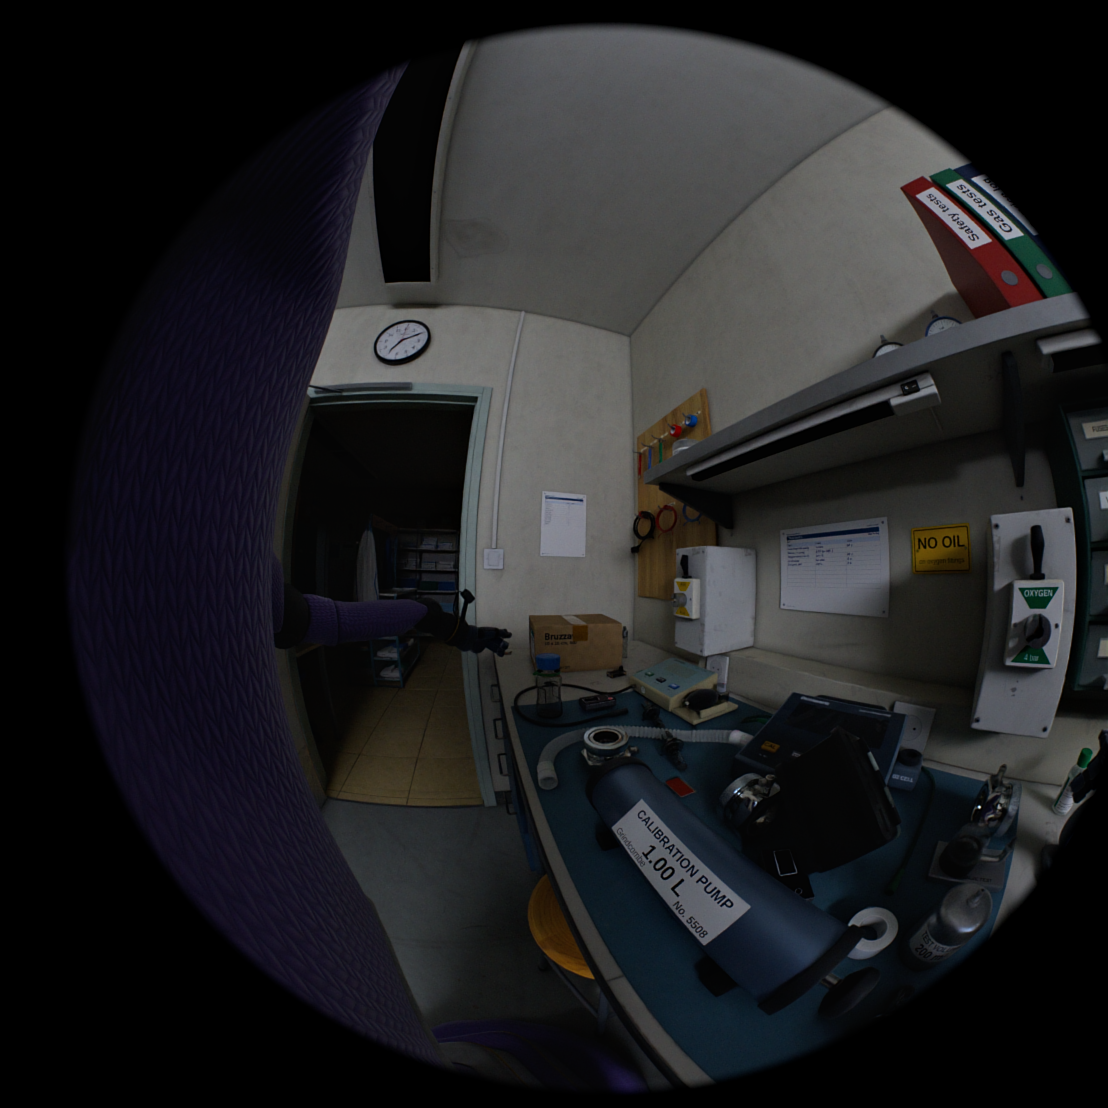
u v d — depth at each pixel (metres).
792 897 0.095
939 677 0.313
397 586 4.323
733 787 0.276
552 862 0.222
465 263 0.888
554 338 1.382
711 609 0.734
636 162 0.427
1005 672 0.129
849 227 0.290
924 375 0.186
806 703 0.418
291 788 0.052
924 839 0.109
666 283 1.107
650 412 1.367
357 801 0.872
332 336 0.886
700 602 0.746
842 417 0.320
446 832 0.887
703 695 0.600
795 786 0.228
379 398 1.067
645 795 0.253
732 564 0.768
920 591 0.380
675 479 0.771
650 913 0.149
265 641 0.064
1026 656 0.098
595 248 0.898
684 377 1.104
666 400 1.236
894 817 0.129
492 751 1.191
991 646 0.158
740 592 0.777
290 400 0.065
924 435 0.319
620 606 1.473
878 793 0.157
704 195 0.549
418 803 1.030
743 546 0.858
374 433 2.511
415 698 2.303
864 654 0.486
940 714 0.247
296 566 2.523
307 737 0.860
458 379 1.190
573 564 1.389
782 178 0.353
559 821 0.294
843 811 0.167
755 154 0.284
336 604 0.349
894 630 0.427
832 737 0.217
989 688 0.147
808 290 0.508
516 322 1.298
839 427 0.334
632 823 0.221
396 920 0.331
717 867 0.144
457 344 1.179
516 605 1.282
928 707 0.271
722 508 0.883
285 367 0.054
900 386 0.223
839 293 0.427
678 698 0.639
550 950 0.182
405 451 3.120
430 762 1.420
